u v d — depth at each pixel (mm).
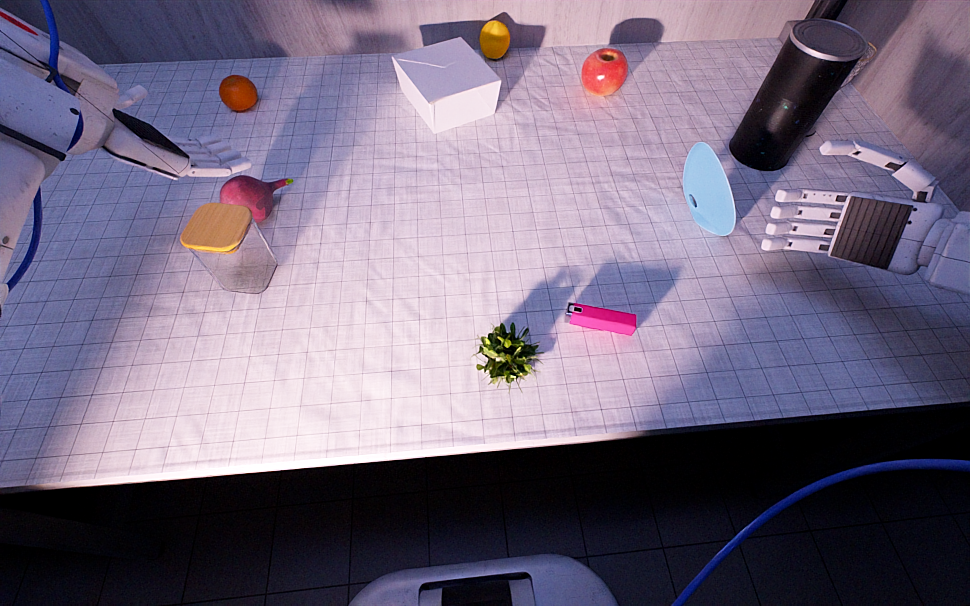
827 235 575
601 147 833
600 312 623
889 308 659
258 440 551
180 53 946
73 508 1251
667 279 682
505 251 706
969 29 728
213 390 583
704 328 639
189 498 1267
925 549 1222
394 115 874
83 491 1274
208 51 948
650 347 622
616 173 798
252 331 628
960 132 752
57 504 1255
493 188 776
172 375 593
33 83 346
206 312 643
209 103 887
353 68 953
